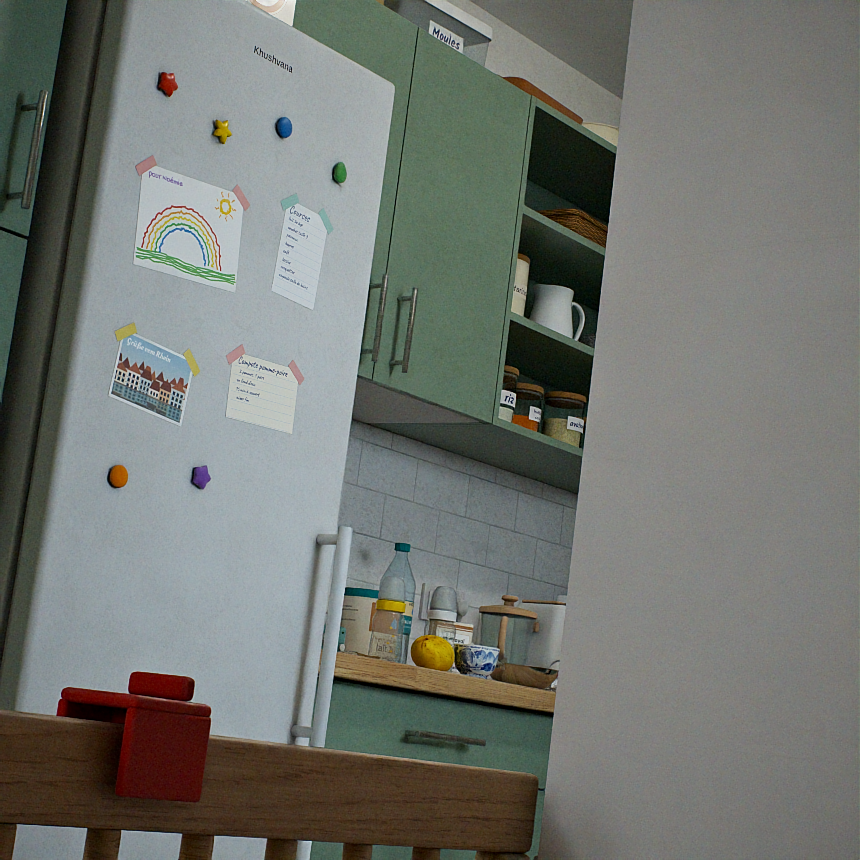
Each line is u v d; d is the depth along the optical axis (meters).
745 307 1.069
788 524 1.025
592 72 4.837
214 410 2.829
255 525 2.898
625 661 1.069
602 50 4.682
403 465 4.262
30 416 2.641
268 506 2.921
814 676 0.998
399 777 0.983
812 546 1.014
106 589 2.658
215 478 2.830
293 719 2.964
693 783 1.028
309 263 2.997
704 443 1.067
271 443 2.927
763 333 1.059
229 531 2.853
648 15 1.152
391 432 4.230
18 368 2.678
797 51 1.083
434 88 3.822
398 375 3.727
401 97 3.738
